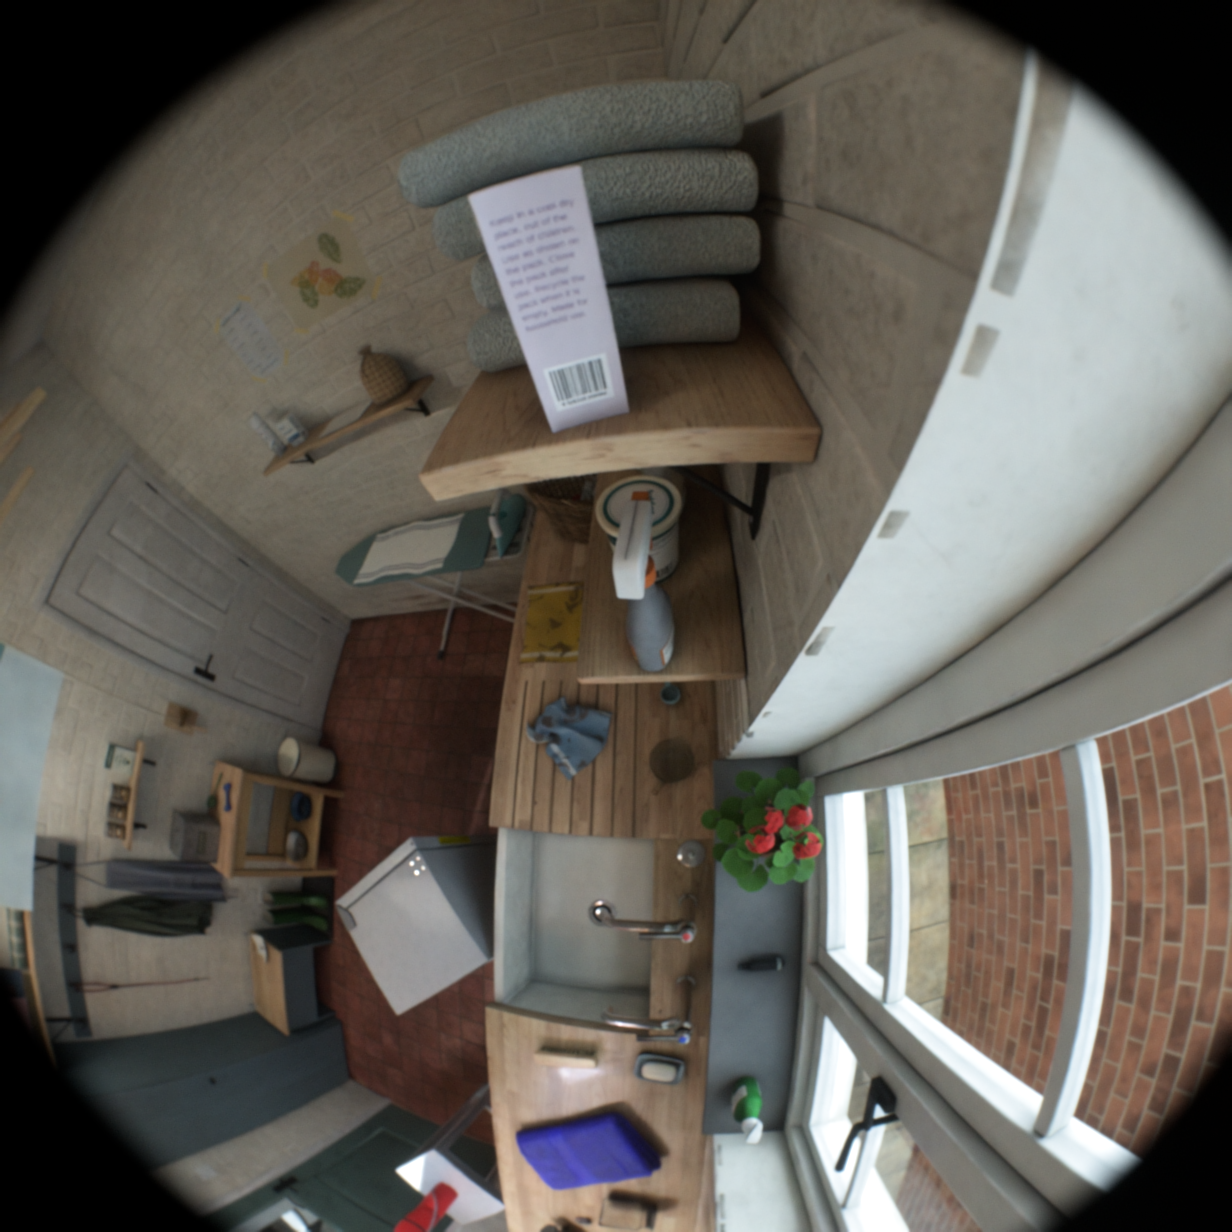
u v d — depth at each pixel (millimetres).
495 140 77
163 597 1019
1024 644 166
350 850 1784
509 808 940
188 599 1175
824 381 152
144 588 898
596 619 542
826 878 547
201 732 1224
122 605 771
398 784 1936
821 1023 432
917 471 98
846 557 159
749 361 194
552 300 117
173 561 1060
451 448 194
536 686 1078
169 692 1046
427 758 1985
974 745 234
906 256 61
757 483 313
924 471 98
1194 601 53
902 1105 144
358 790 1946
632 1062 609
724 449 177
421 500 1484
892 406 101
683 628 517
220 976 837
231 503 1260
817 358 153
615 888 1033
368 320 719
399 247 544
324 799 1944
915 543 131
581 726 997
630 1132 486
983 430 77
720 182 107
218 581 1372
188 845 890
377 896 903
